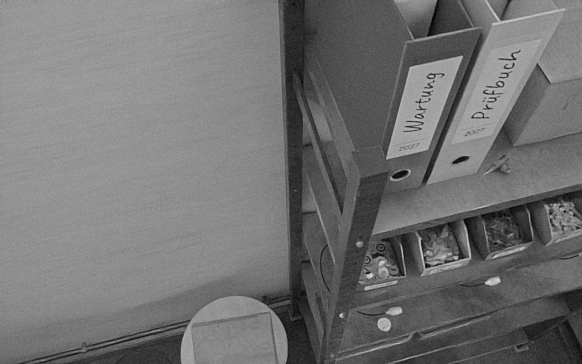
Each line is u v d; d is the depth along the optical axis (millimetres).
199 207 1435
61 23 841
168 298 1930
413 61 561
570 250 1155
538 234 1172
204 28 922
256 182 1399
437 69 583
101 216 1349
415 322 1447
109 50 910
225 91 1071
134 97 1021
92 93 984
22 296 1619
